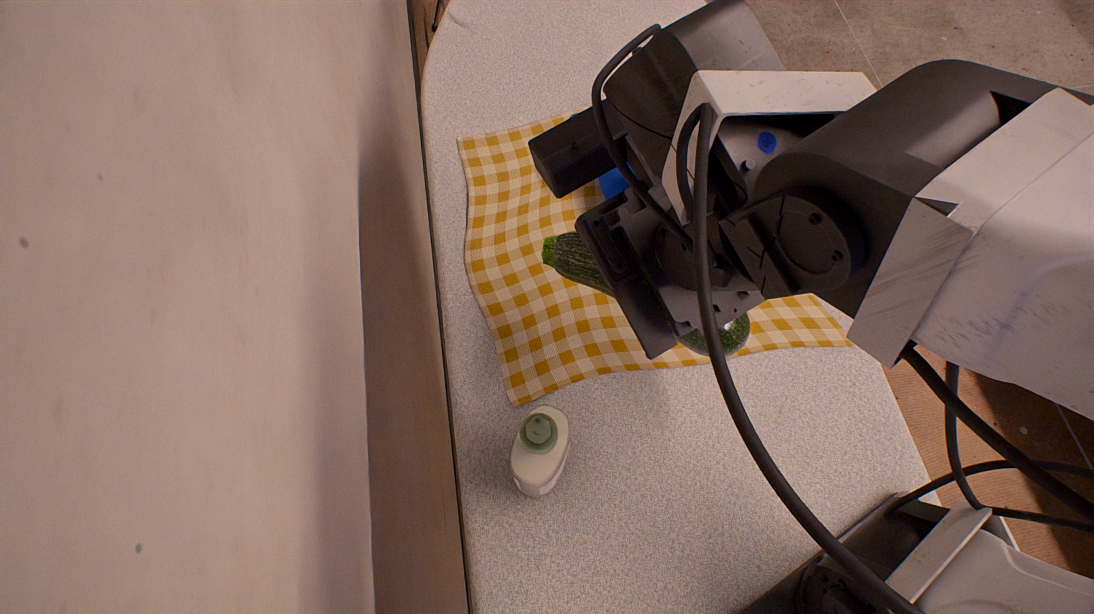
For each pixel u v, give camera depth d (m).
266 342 0.423
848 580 0.325
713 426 0.500
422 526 0.849
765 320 0.540
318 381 0.517
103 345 0.257
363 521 0.580
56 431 0.224
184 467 0.301
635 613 0.441
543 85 0.664
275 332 0.442
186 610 0.284
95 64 0.282
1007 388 1.422
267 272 0.445
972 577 0.281
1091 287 0.138
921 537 0.329
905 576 0.299
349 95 0.826
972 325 0.165
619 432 0.498
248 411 0.380
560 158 0.334
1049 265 0.142
